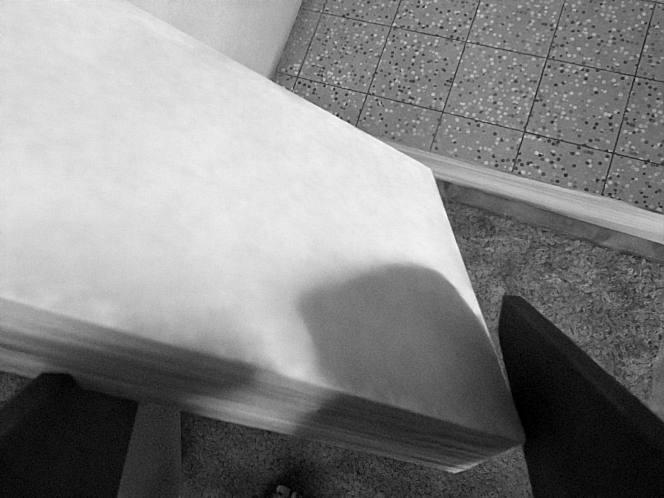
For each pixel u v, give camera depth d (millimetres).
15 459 55
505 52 1038
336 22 1131
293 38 1143
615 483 61
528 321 87
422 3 1098
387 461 217
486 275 224
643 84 969
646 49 982
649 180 931
